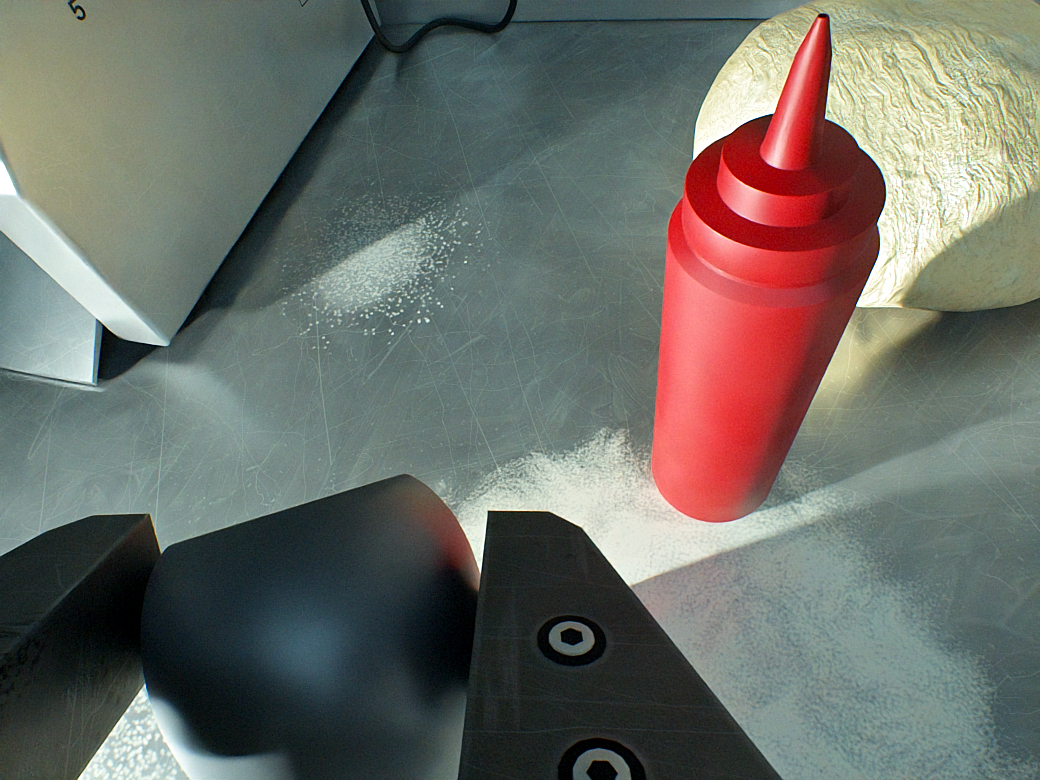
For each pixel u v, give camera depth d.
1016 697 0.231
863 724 0.235
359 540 0.090
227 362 0.385
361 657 0.084
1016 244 0.267
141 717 0.279
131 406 0.379
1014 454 0.279
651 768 0.060
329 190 0.460
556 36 0.523
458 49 0.536
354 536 0.090
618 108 0.458
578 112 0.463
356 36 0.520
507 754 0.061
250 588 0.084
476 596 0.103
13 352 0.405
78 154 0.309
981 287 0.280
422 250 0.410
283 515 0.090
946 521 0.269
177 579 0.088
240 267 0.431
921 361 0.311
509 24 0.545
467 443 0.328
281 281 0.416
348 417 0.349
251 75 0.413
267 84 0.429
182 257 0.382
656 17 0.509
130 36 0.326
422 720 0.089
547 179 0.428
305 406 0.358
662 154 0.423
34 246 0.322
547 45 0.518
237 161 0.413
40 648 0.081
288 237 0.439
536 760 0.061
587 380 0.337
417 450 0.330
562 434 0.322
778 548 0.274
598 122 0.453
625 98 0.463
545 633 0.076
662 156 0.422
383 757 0.086
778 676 0.248
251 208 0.433
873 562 0.265
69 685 0.086
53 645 0.083
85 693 0.089
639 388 0.329
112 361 0.402
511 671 0.071
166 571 0.091
